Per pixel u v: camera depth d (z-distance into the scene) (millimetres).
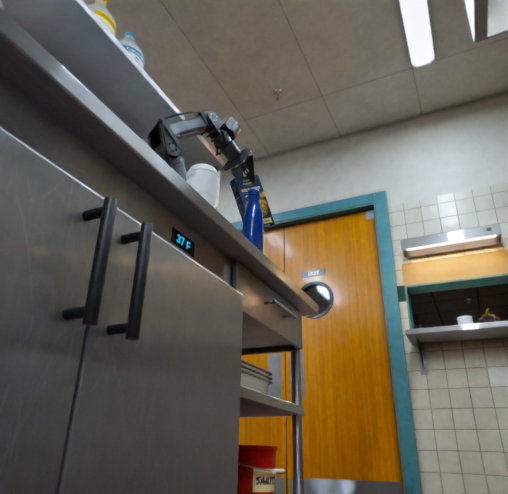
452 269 2907
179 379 941
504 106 3177
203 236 1217
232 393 1133
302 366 3134
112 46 1676
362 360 2979
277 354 3246
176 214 1112
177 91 3263
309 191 3602
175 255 1001
